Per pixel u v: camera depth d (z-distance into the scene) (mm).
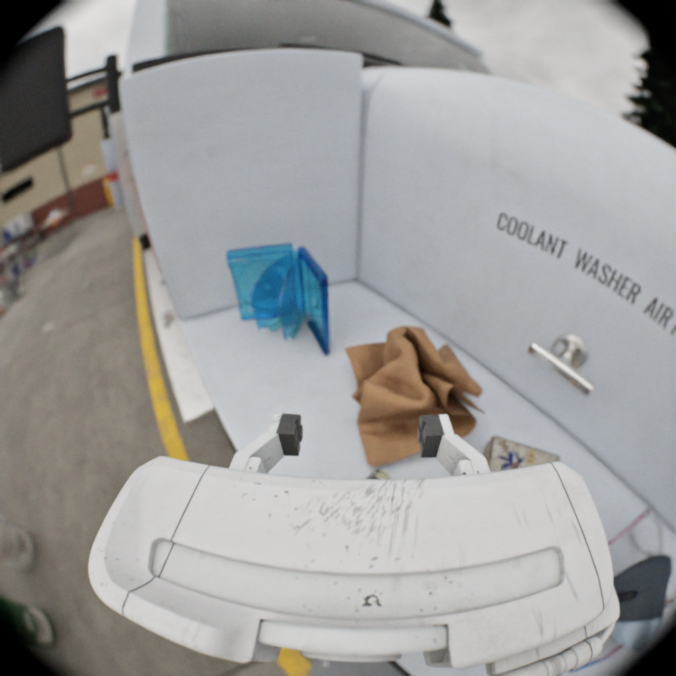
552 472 88
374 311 475
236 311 477
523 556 64
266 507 88
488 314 339
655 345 162
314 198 414
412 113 287
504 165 233
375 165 378
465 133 249
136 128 238
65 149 5041
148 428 1346
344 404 336
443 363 311
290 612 57
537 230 238
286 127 324
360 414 292
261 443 127
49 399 1395
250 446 124
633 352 186
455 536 74
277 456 137
